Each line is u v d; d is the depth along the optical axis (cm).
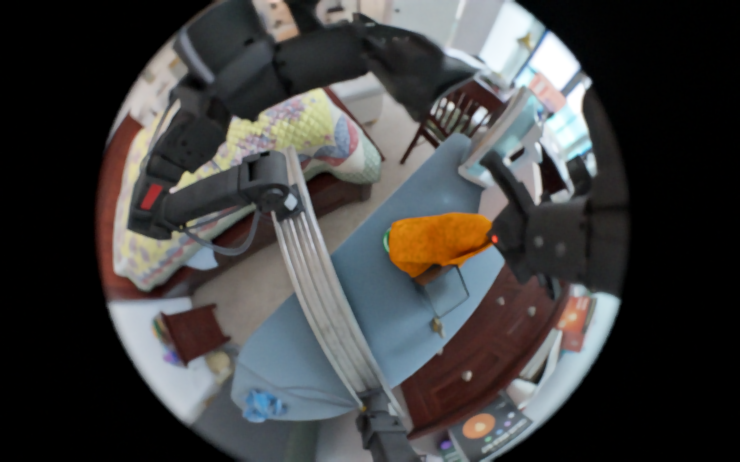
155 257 33.7
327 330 27.6
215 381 52.9
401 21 82.3
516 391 11.1
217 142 8.5
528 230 7.6
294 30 247.5
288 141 44.2
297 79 7.6
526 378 12.8
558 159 46.0
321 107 43.4
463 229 21.4
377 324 30.7
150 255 31.1
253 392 21.7
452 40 88.3
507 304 50.3
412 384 39.4
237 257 90.2
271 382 25.9
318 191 71.3
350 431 40.6
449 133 65.9
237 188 17.9
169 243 37.9
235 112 7.7
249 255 98.4
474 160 30.3
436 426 14.9
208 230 53.6
